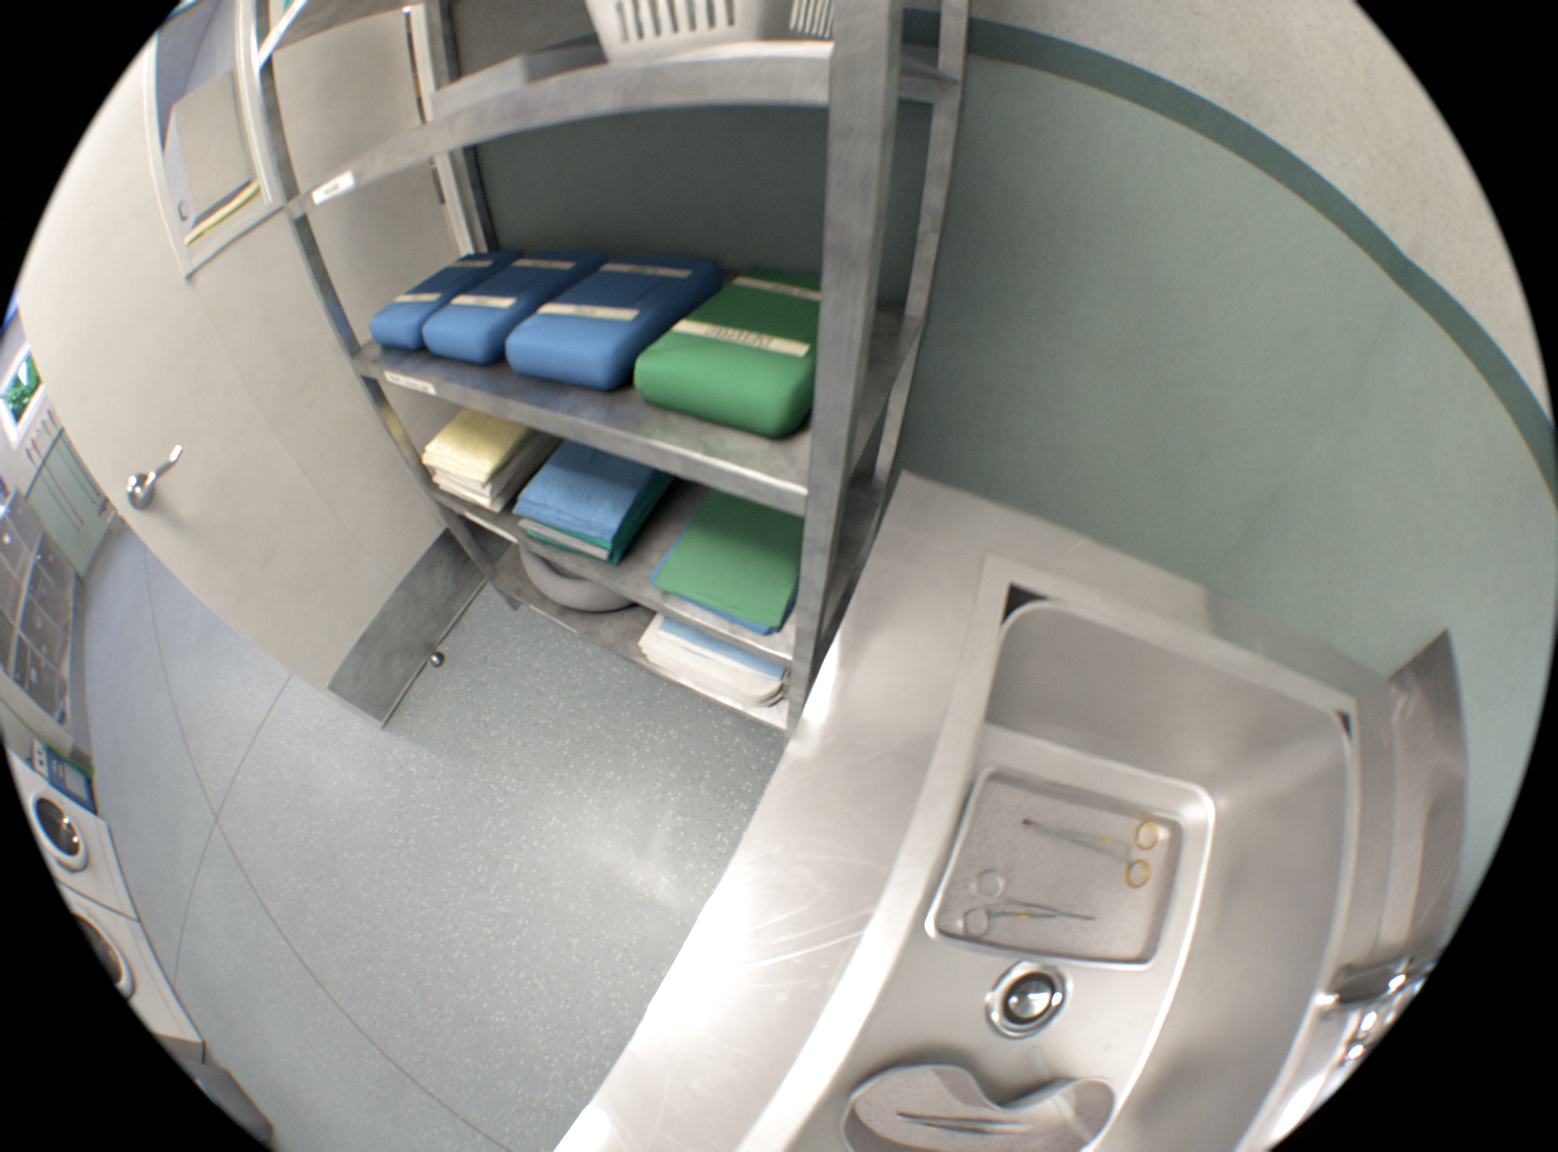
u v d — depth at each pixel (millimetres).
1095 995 228
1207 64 186
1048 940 273
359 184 313
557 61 259
